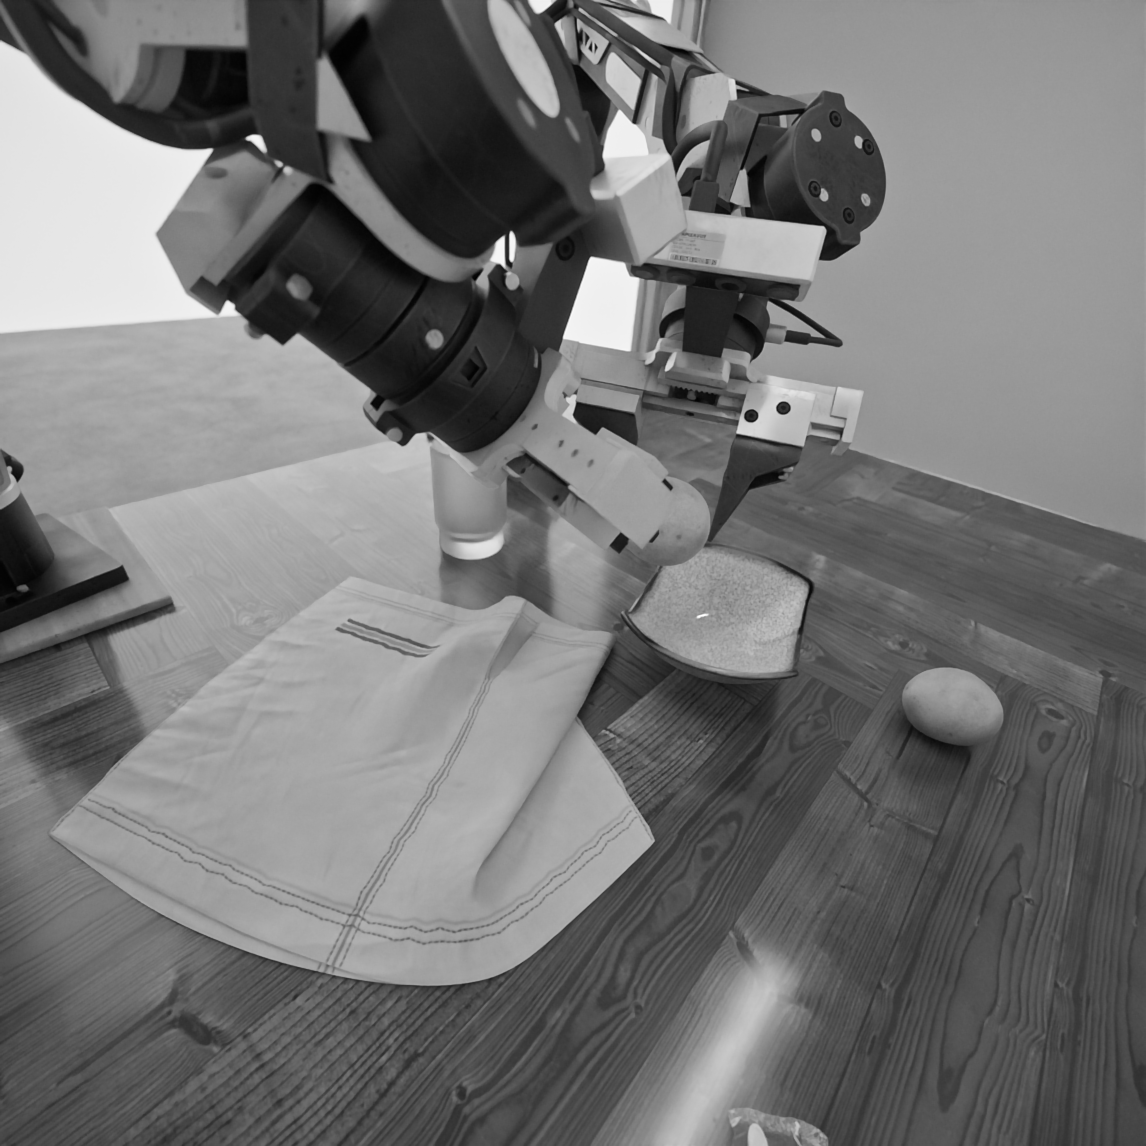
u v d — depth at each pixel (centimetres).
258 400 300.3
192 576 49.0
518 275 22.4
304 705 37.8
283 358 371.2
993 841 33.5
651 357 33.8
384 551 54.6
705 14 81.5
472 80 11.8
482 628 42.5
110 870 28.2
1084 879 32.0
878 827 33.7
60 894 27.3
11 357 328.8
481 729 36.3
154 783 32.2
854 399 31.6
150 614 44.5
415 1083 22.5
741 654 44.4
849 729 40.1
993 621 52.7
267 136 13.7
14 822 30.0
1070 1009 26.5
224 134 16.3
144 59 13.9
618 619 48.6
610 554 57.4
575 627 46.9
